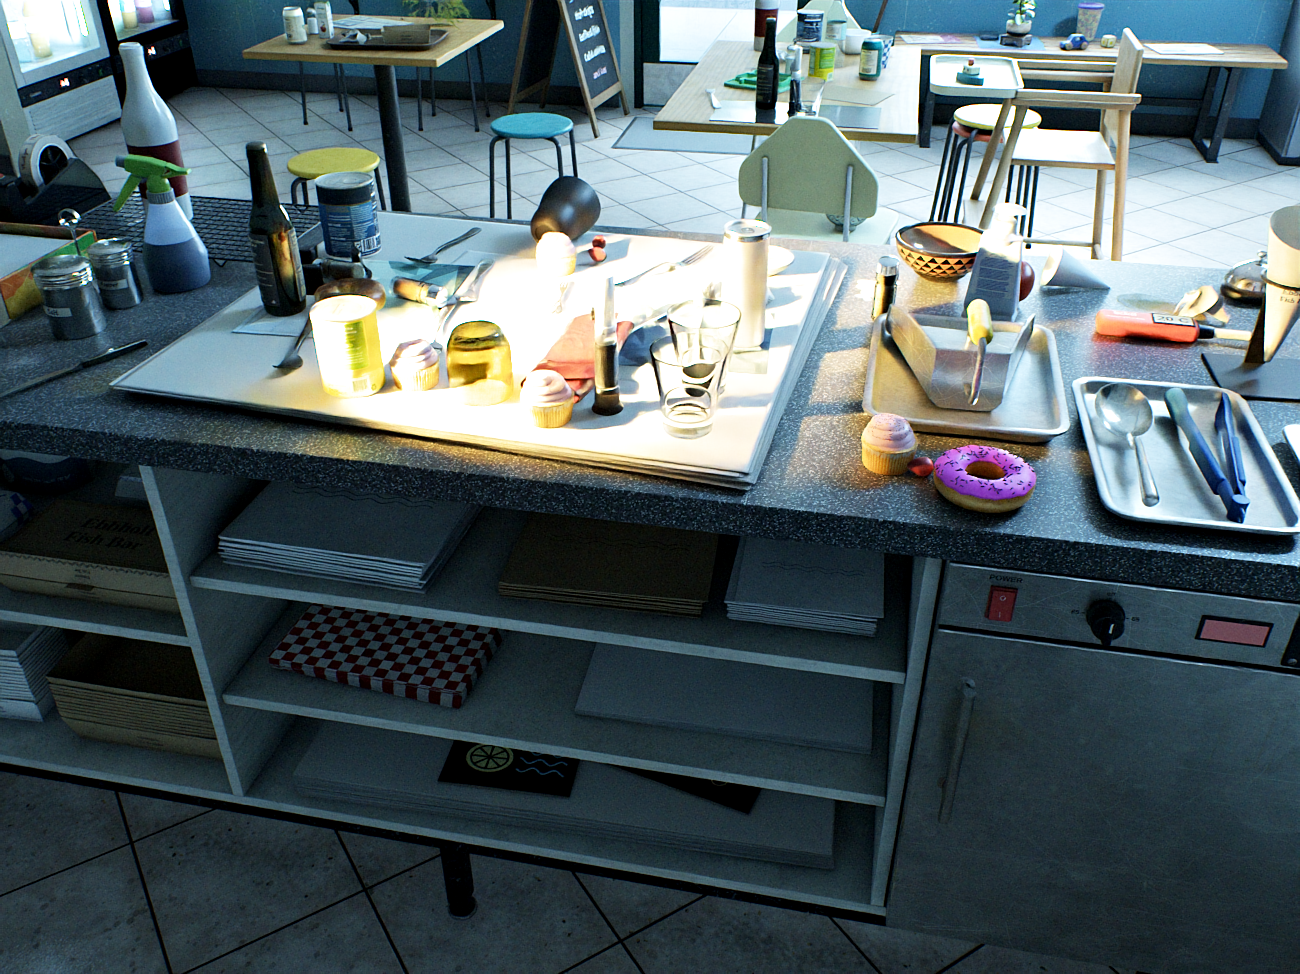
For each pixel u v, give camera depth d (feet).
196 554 4.931
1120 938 4.645
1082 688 4.015
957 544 3.827
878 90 10.873
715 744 4.974
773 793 5.432
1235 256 13.800
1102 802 4.277
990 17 18.023
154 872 6.125
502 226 6.168
